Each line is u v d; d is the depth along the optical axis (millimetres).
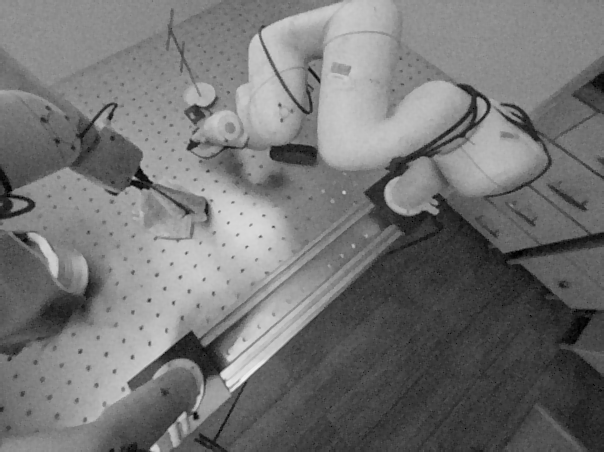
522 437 1102
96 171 369
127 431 295
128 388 515
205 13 993
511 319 1278
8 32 709
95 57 882
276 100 288
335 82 241
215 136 501
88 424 277
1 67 228
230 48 923
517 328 1263
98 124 360
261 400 1158
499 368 1201
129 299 614
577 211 896
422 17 823
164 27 949
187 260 647
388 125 246
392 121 250
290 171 740
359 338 1248
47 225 682
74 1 746
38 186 724
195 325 593
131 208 699
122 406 327
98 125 360
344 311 1293
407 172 562
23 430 523
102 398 542
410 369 1200
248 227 679
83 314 602
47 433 268
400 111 259
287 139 321
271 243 663
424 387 1174
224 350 574
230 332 587
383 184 672
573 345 1151
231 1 1019
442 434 1112
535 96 717
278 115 295
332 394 1165
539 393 1165
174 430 457
